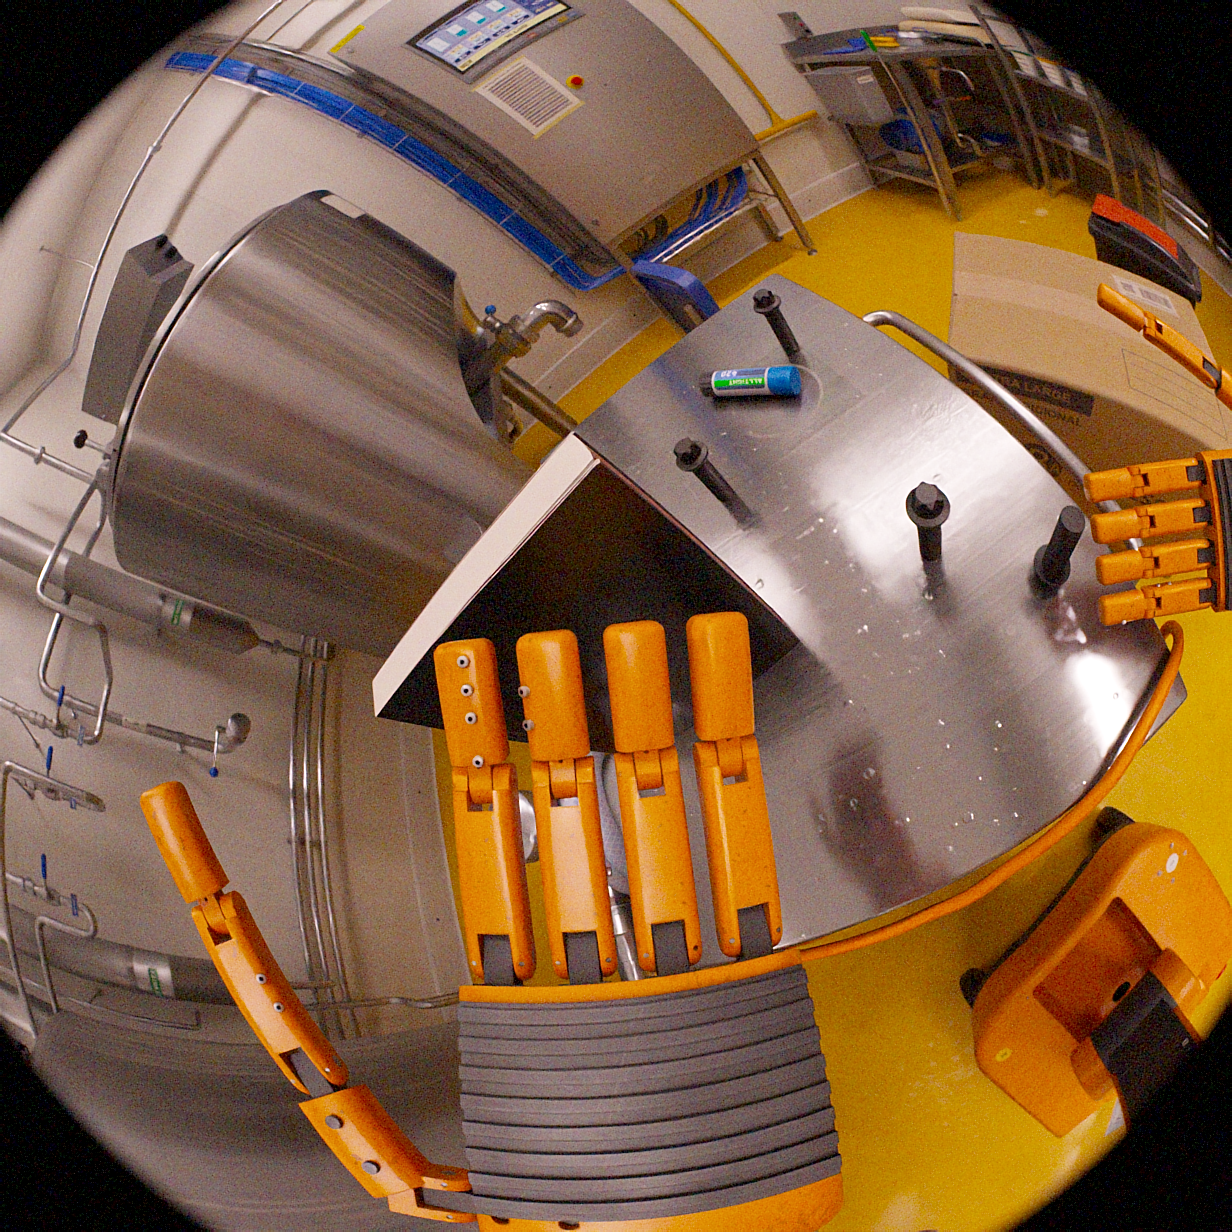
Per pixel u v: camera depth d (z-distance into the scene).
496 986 0.073
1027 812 0.157
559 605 0.169
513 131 0.834
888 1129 0.428
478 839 0.094
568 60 0.593
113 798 0.764
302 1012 0.061
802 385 0.333
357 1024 0.939
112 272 0.598
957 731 0.202
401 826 1.732
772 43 0.582
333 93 0.548
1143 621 0.126
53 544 0.663
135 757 0.912
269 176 0.771
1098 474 0.109
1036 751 0.165
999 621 0.199
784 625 0.255
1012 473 0.205
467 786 0.101
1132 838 0.284
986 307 0.486
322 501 0.736
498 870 0.091
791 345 0.340
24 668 0.553
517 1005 0.068
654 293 1.197
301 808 1.410
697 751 0.105
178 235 0.730
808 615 0.284
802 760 0.259
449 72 0.544
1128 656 0.131
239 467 0.600
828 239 1.399
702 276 1.799
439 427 0.820
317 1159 0.118
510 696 0.204
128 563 0.612
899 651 0.238
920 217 1.082
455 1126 0.257
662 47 0.555
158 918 0.692
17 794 0.371
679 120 0.863
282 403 0.595
